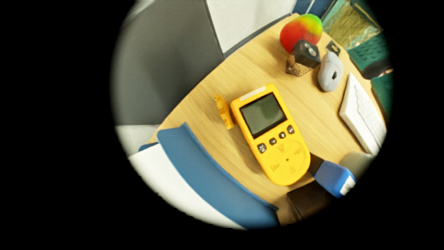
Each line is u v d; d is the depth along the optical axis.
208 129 0.120
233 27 0.757
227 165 0.103
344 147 0.114
